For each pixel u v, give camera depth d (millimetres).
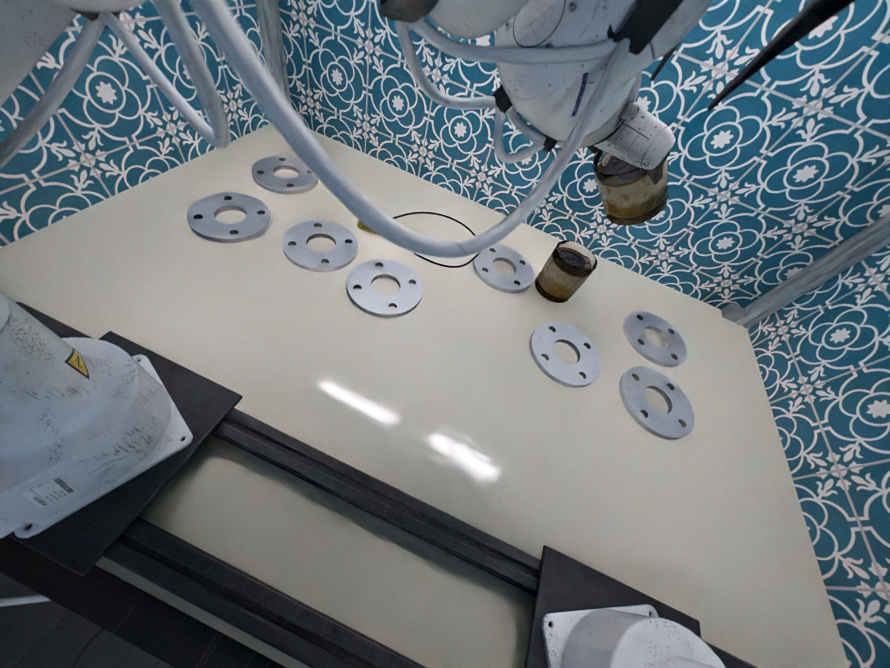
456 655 313
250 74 81
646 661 251
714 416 561
